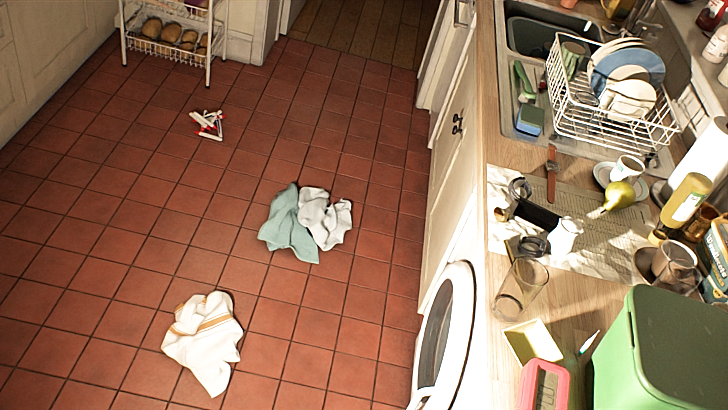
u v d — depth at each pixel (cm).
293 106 301.3
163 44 286.8
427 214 240.5
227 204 244.1
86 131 255.4
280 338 206.2
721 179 143.9
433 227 223.6
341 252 239.8
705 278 130.3
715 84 170.4
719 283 125.8
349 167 277.8
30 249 208.2
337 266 234.2
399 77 344.0
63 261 207.8
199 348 195.2
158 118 271.7
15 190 224.7
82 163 242.0
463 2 269.3
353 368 203.9
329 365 202.7
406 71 350.4
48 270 204.0
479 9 213.0
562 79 181.1
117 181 239.4
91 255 212.2
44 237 213.0
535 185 146.0
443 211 211.3
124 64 291.8
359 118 306.9
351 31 369.3
